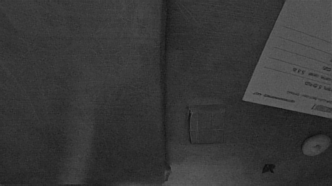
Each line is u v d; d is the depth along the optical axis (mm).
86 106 331
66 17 240
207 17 345
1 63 267
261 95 458
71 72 290
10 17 239
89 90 314
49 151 380
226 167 603
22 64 269
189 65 398
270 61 409
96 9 239
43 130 347
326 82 454
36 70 277
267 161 606
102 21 251
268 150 576
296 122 521
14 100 301
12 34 248
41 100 309
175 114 467
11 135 342
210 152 556
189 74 410
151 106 347
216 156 569
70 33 253
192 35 362
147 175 457
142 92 329
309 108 496
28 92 296
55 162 400
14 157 375
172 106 453
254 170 626
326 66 428
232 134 523
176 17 339
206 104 459
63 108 327
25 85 288
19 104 307
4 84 284
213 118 464
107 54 282
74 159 402
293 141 564
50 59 270
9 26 244
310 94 470
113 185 600
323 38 387
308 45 394
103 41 269
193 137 494
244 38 376
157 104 346
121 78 309
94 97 323
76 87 307
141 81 317
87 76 299
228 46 383
